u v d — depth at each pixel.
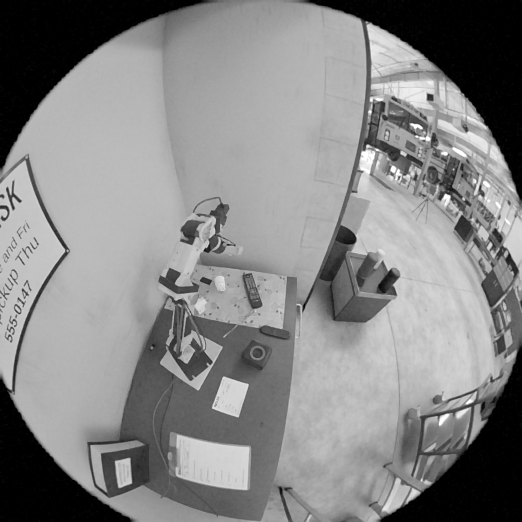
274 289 0.833
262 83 0.349
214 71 0.302
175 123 0.497
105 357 0.390
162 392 0.491
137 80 0.195
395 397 0.878
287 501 0.367
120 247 0.473
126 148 0.357
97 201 0.326
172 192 0.723
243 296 0.807
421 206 4.371
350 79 0.245
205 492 0.203
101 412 0.281
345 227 1.583
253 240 0.992
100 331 0.385
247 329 0.696
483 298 1.266
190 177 0.724
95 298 0.372
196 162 0.659
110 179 0.348
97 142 0.230
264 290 0.829
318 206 0.746
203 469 0.287
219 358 0.610
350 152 0.506
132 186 0.459
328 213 0.762
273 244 0.989
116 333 0.464
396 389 0.929
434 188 2.375
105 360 0.387
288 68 0.276
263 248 1.028
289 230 0.892
